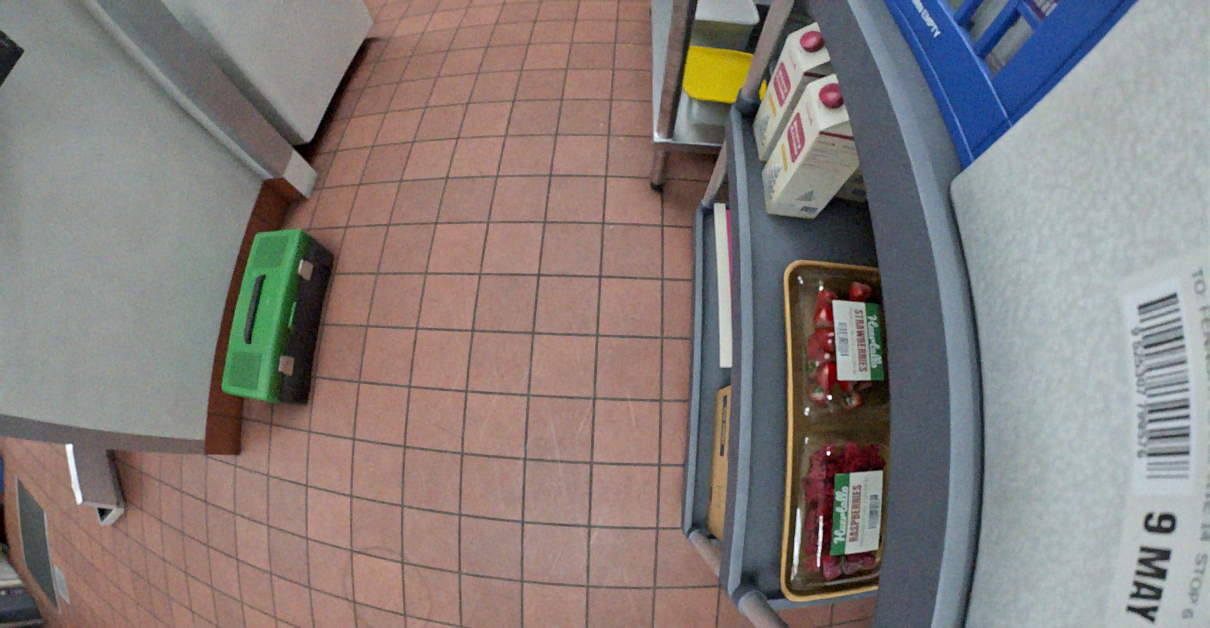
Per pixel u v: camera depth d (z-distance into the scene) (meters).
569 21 1.329
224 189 0.826
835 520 0.382
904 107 0.185
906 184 0.182
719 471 0.705
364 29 1.213
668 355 1.013
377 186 1.131
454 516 0.903
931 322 0.163
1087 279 0.103
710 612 0.852
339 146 1.177
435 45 1.302
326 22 0.990
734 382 0.507
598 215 1.107
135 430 0.549
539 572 0.874
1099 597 0.067
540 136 1.175
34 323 0.285
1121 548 0.066
